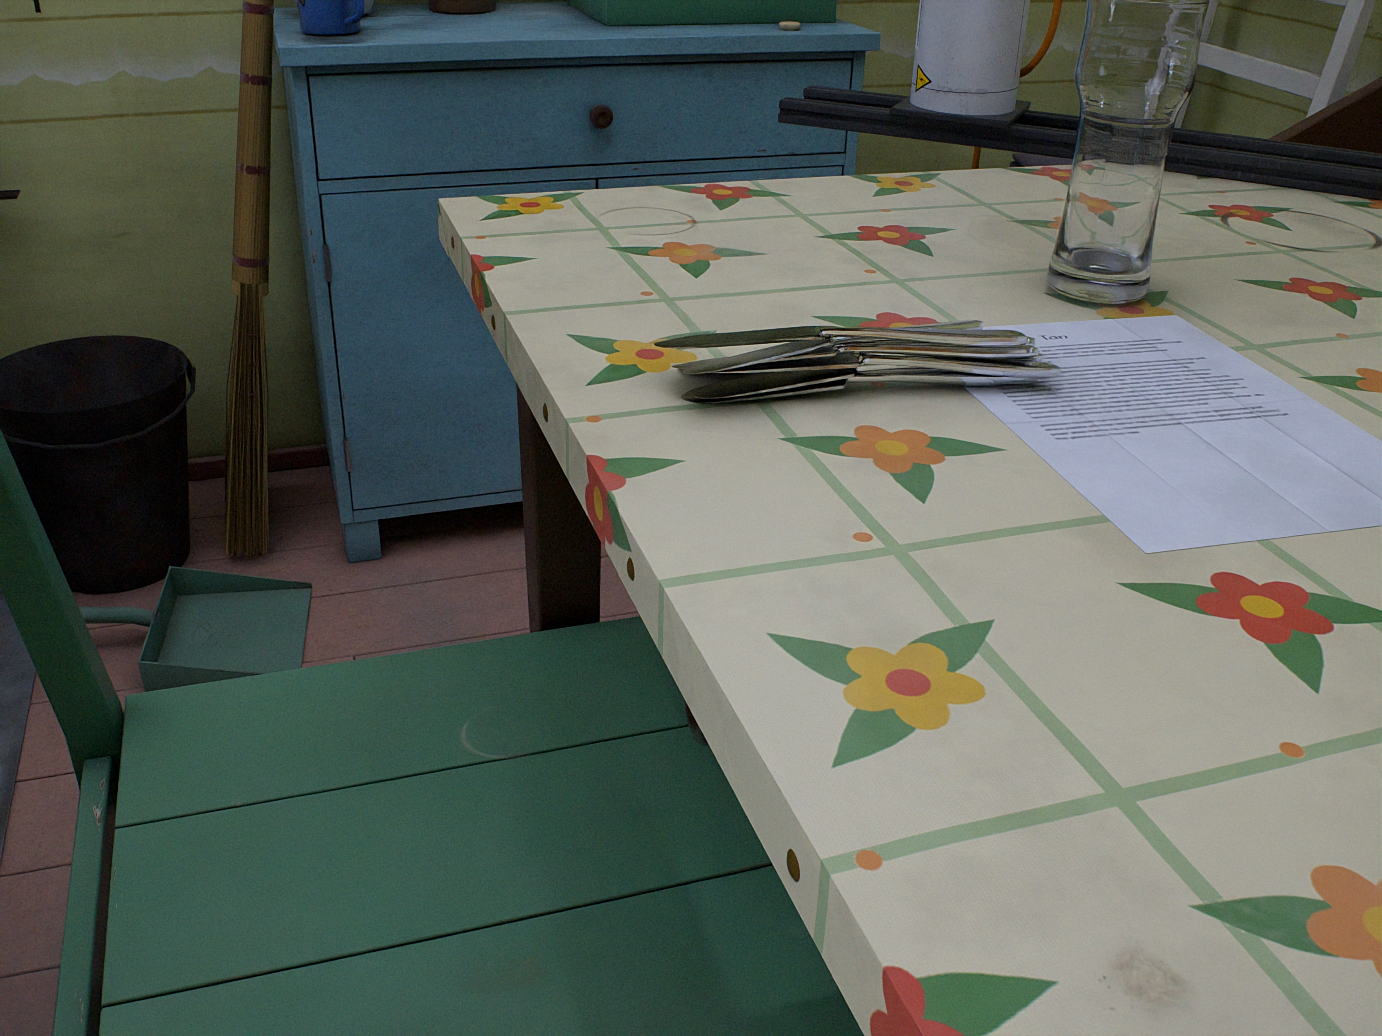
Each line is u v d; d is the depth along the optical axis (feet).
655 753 2.745
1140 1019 0.957
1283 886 1.082
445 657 3.033
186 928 2.272
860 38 5.700
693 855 2.478
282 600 5.896
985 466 1.783
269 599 5.899
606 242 2.658
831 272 2.524
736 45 5.539
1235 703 1.312
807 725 1.263
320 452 7.070
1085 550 1.583
